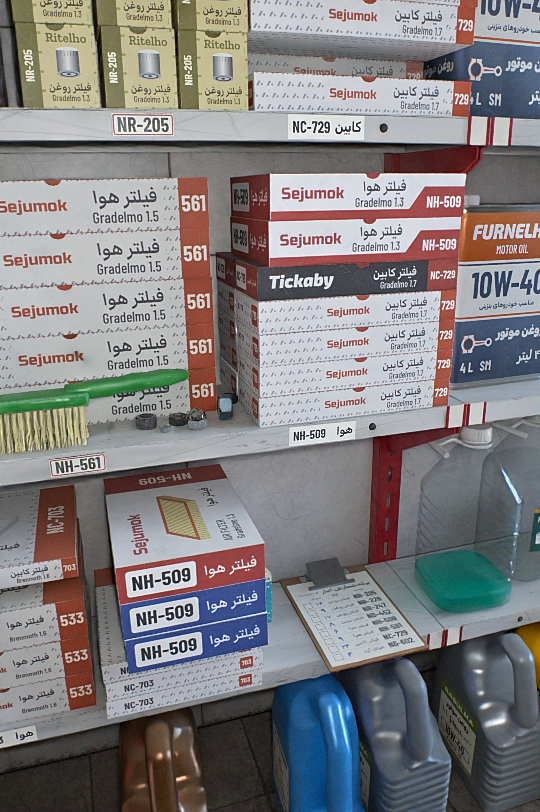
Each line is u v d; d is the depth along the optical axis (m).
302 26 0.655
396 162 0.936
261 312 0.736
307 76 0.672
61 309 0.746
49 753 1.103
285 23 0.649
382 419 0.823
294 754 0.906
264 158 0.905
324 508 1.116
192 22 0.622
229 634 0.797
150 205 0.741
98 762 1.109
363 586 1.077
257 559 0.776
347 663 0.902
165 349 0.800
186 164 0.876
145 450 0.740
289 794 0.934
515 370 0.941
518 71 0.825
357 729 0.937
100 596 0.924
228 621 0.791
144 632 0.761
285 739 0.922
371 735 0.942
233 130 0.661
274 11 0.642
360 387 0.806
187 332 0.802
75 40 0.596
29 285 0.730
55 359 0.763
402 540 1.190
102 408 0.798
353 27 0.669
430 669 1.327
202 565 0.756
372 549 1.153
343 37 0.677
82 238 0.731
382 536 1.139
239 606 0.790
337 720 0.857
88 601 0.972
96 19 0.612
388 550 1.153
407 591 1.070
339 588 1.073
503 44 0.807
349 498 1.125
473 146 0.759
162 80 0.629
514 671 0.954
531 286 0.905
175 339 0.800
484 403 0.863
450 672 1.063
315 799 0.920
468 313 0.883
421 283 0.788
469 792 1.041
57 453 0.712
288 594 1.061
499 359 0.925
